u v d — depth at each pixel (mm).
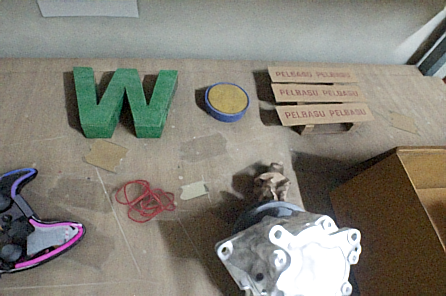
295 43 665
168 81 526
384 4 612
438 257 327
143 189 439
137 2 519
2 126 463
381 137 599
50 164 442
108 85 497
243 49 654
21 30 522
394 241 375
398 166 387
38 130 470
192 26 581
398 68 751
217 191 466
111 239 398
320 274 288
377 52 734
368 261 402
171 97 532
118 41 580
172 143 502
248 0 554
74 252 380
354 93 609
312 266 286
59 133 474
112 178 447
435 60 720
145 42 594
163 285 378
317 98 579
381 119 629
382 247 387
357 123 563
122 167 461
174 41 604
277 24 612
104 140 482
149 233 412
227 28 600
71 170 443
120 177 451
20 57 550
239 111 534
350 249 299
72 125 487
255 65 655
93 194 428
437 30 702
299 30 635
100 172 449
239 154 513
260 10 577
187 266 396
